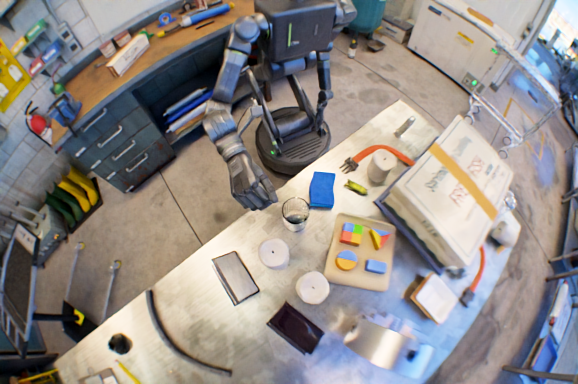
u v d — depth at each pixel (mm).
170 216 1573
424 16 1770
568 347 711
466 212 454
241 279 533
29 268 707
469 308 485
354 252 565
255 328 514
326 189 622
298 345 442
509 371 815
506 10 1180
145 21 1178
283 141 1445
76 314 1157
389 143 706
